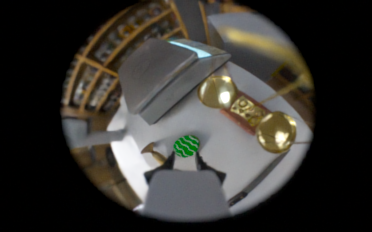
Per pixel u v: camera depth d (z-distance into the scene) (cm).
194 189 6.5
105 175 65.0
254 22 22.0
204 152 21.3
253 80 20.9
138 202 67.9
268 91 18.7
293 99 66.6
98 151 70.8
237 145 18.8
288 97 70.2
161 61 16.6
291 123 10.4
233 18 26.9
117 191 65.5
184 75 16.5
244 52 28.1
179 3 51.2
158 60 17.1
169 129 26.6
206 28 82.8
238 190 14.7
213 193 5.8
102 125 101.0
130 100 17.1
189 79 18.7
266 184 12.3
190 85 21.2
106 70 65.3
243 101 17.2
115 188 68.0
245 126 16.8
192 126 24.3
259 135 13.1
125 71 22.8
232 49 27.6
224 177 9.5
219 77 19.1
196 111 25.0
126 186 81.3
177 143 23.2
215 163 19.5
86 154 73.6
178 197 5.3
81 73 58.8
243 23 24.0
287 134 10.5
